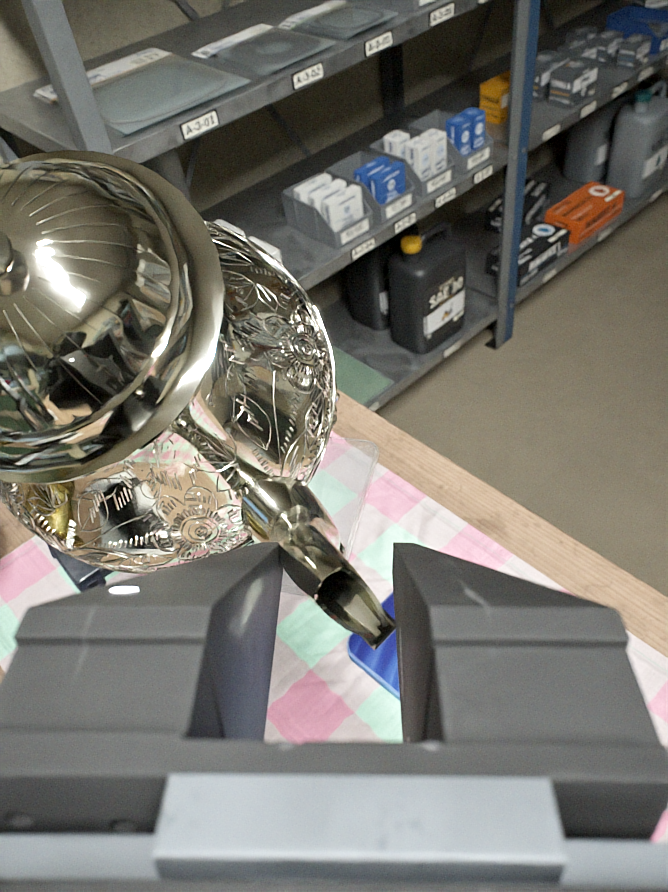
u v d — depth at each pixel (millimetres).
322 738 423
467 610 95
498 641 92
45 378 150
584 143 2301
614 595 467
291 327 224
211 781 75
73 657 92
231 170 1646
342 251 1437
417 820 72
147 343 160
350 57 1218
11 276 147
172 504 208
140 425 166
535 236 2078
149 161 1365
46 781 77
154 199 176
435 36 1888
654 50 1943
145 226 163
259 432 212
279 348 217
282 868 71
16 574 532
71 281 148
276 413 215
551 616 94
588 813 79
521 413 1877
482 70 2016
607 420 1826
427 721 102
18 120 1129
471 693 87
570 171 2395
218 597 103
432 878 71
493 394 1938
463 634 92
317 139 1777
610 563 484
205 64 1219
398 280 1742
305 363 224
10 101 1193
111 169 180
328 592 170
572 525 1614
